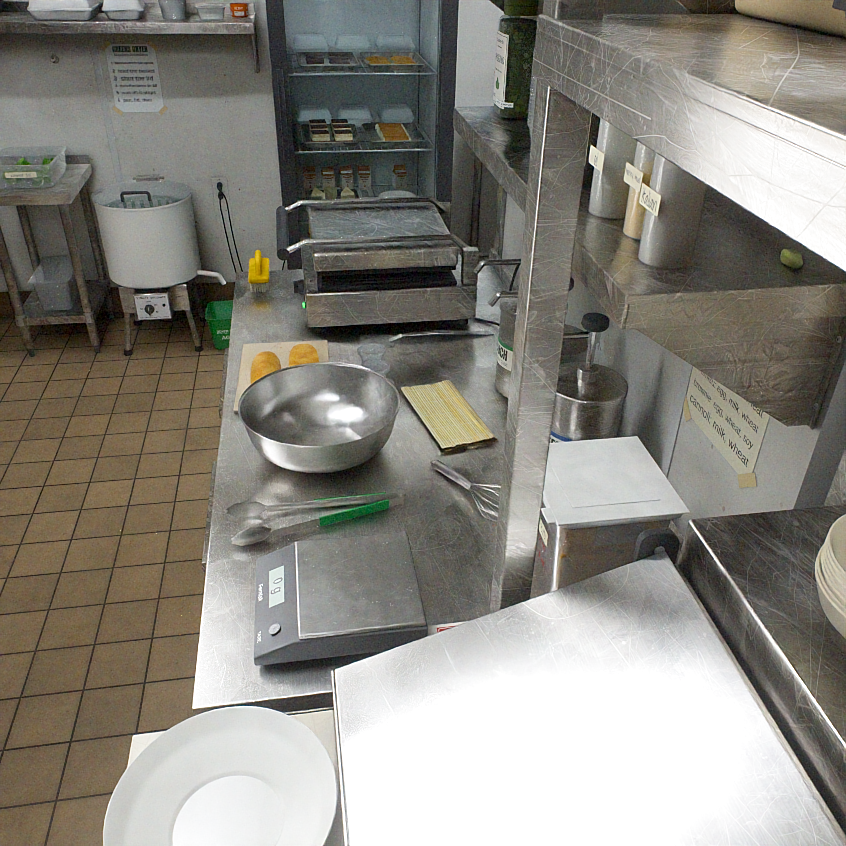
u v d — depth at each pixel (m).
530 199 0.686
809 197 0.310
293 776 0.853
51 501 2.775
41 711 2.053
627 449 1.198
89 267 3.934
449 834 0.700
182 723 0.874
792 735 0.703
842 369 0.895
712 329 0.860
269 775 0.861
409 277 1.936
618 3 1.414
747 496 1.109
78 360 3.638
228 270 4.058
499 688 0.801
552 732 0.745
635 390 1.461
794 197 0.320
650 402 1.401
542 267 0.698
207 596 1.193
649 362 1.393
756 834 0.623
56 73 3.454
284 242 1.875
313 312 1.896
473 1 3.568
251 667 1.083
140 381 3.489
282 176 3.110
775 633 0.731
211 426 3.196
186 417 3.249
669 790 0.670
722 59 0.436
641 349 1.422
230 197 3.861
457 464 1.491
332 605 1.108
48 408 3.287
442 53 2.962
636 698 0.745
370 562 1.182
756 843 0.618
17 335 3.837
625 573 0.864
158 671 2.167
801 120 0.313
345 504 1.377
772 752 0.668
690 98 0.397
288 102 2.967
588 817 0.674
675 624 0.794
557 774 0.712
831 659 0.707
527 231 0.702
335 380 1.601
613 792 0.683
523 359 0.748
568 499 1.093
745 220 1.017
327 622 1.081
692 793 0.662
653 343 1.371
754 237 0.963
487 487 1.433
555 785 0.704
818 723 0.664
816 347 0.897
